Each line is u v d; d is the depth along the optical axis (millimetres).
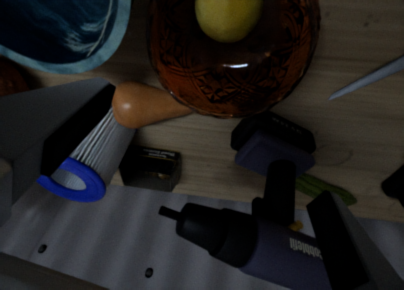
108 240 501
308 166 337
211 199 570
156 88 349
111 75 364
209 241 222
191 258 487
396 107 332
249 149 333
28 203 567
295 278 232
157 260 482
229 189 523
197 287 443
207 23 207
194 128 414
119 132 369
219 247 224
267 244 225
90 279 448
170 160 443
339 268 64
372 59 293
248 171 472
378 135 368
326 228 73
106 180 338
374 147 385
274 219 266
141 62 342
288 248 229
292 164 332
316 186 427
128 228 530
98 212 558
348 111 347
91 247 489
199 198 583
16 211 546
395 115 340
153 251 496
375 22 265
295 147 335
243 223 230
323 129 375
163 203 571
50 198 564
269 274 228
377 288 55
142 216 535
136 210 560
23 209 555
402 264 470
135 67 349
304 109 355
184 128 418
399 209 484
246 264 228
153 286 447
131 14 298
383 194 460
